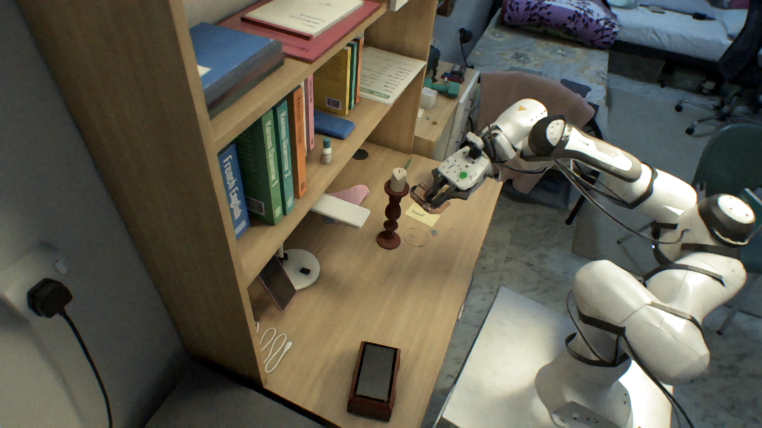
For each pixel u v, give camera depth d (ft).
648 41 11.914
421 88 4.849
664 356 2.379
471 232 4.619
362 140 3.549
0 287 1.873
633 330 2.495
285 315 3.757
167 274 2.670
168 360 3.413
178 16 1.358
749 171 6.226
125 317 2.782
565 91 6.735
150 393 3.336
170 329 3.295
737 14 11.635
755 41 9.340
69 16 1.535
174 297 2.872
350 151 3.390
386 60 4.530
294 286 3.720
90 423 2.814
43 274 2.001
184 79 1.495
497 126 3.382
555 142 3.062
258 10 2.659
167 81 1.538
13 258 1.958
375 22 4.579
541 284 7.223
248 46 2.131
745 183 6.302
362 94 4.003
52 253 2.017
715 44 11.354
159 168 1.929
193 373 3.258
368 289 4.009
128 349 2.917
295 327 3.682
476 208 4.891
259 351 2.971
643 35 11.878
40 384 2.336
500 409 3.286
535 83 6.799
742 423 5.790
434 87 6.189
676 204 3.204
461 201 4.958
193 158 1.772
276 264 3.526
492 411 3.272
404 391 3.355
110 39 1.522
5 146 1.767
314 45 2.423
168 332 3.283
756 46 9.232
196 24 2.430
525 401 3.343
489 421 3.218
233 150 2.312
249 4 2.791
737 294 7.329
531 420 3.244
